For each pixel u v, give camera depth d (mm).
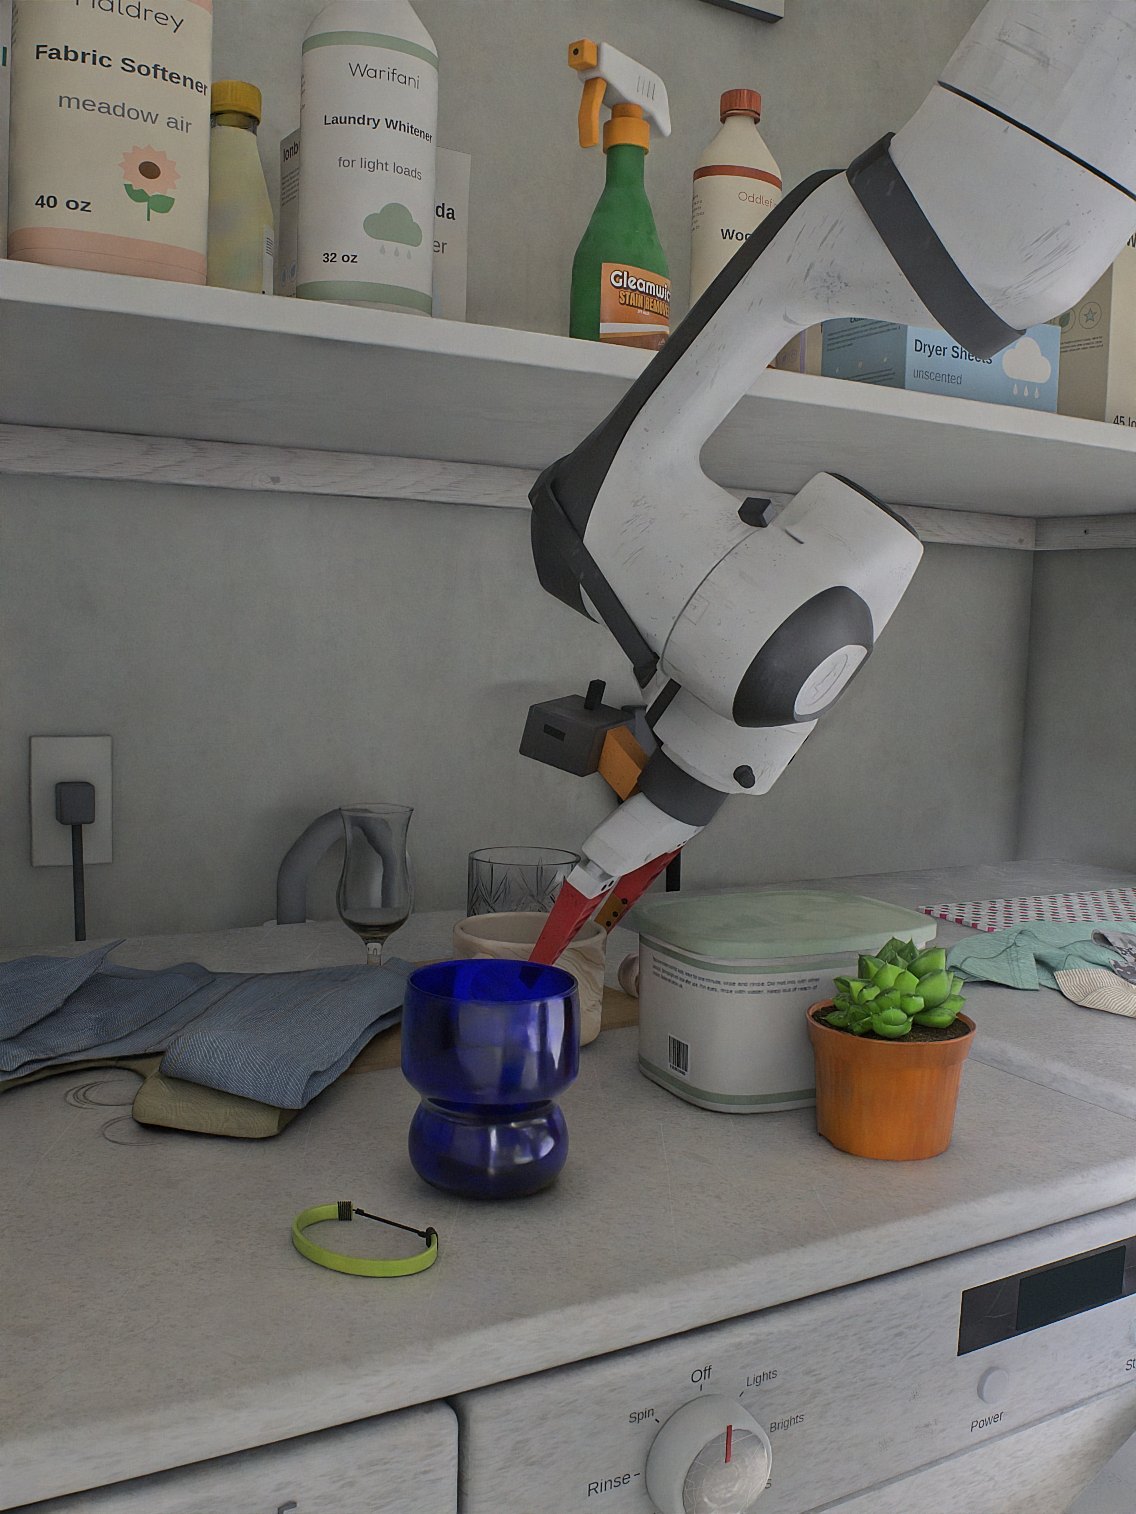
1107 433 1090
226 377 899
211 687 1275
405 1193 655
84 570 1208
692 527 689
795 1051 780
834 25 1557
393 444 1231
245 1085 701
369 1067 830
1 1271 559
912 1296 635
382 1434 505
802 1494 613
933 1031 724
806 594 672
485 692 1418
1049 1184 688
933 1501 666
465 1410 526
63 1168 668
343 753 1347
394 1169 683
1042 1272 680
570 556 707
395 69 865
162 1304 539
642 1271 582
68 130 754
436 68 894
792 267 636
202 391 959
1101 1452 731
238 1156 692
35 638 1193
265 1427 481
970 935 1257
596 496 702
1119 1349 721
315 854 1280
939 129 580
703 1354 575
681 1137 739
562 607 1453
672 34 1451
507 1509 533
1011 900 1406
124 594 1227
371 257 871
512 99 1367
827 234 621
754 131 1082
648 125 967
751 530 693
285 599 1302
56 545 1194
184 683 1262
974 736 1777
